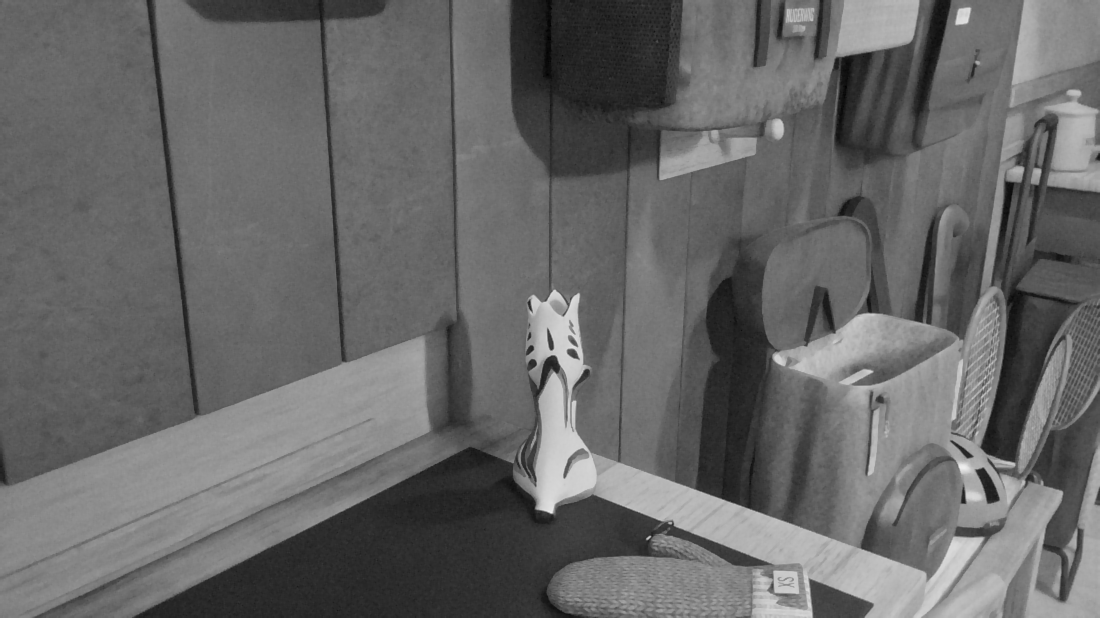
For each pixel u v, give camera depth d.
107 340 0.627
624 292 1.090
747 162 1.249
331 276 0.759
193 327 0.674
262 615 0.640
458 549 0.715
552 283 0.981
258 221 0.697
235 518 0.757
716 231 1.222
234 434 0.740
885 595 0.671
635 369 1.138
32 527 0.632
